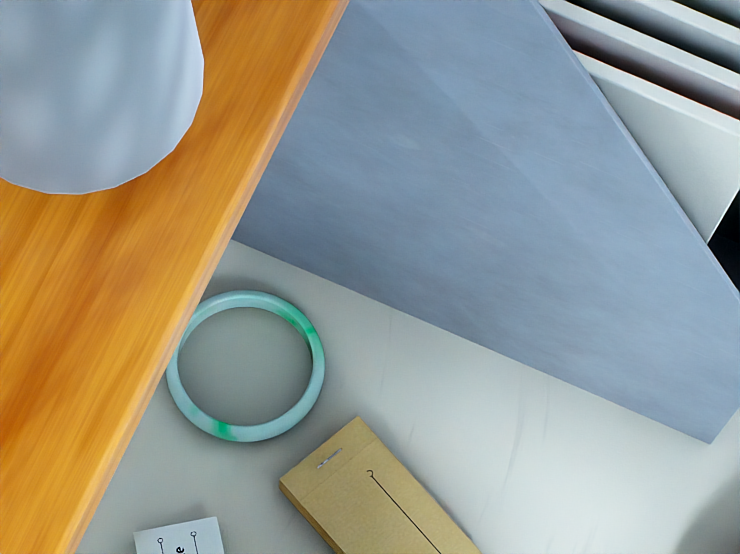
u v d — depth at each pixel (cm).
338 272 83.1
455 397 83.4
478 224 72.9
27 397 43.8
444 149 68.4
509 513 82.2
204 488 81.8
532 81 61.5
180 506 81.5
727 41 64.0
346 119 69.4
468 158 68.3
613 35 63.7
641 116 64.5
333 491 80.4
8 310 44.3
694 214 69.2
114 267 44.7
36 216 44.9
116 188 45.2
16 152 42.3
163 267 44.7
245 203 46.3
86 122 41.0
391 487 80.6
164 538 80.1
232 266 84.4
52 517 43.1
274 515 81.7
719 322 71.9
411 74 64.4
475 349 84.0
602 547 82.0
